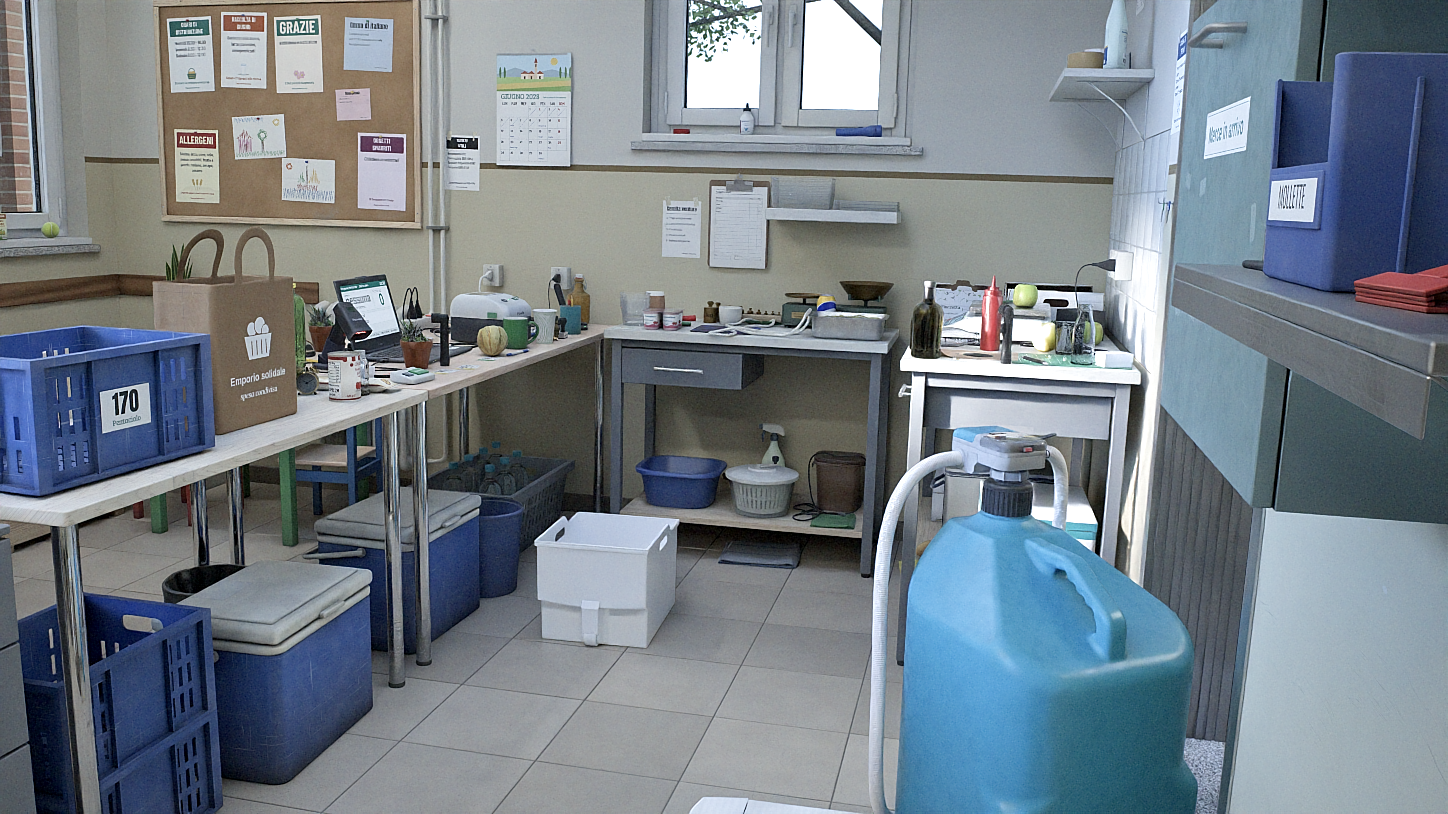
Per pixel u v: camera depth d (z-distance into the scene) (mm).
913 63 4170
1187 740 2758
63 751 1889
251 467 4930
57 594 1815
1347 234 604
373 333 3459
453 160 4511
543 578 3229
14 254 4349
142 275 4893
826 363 4317
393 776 2490
